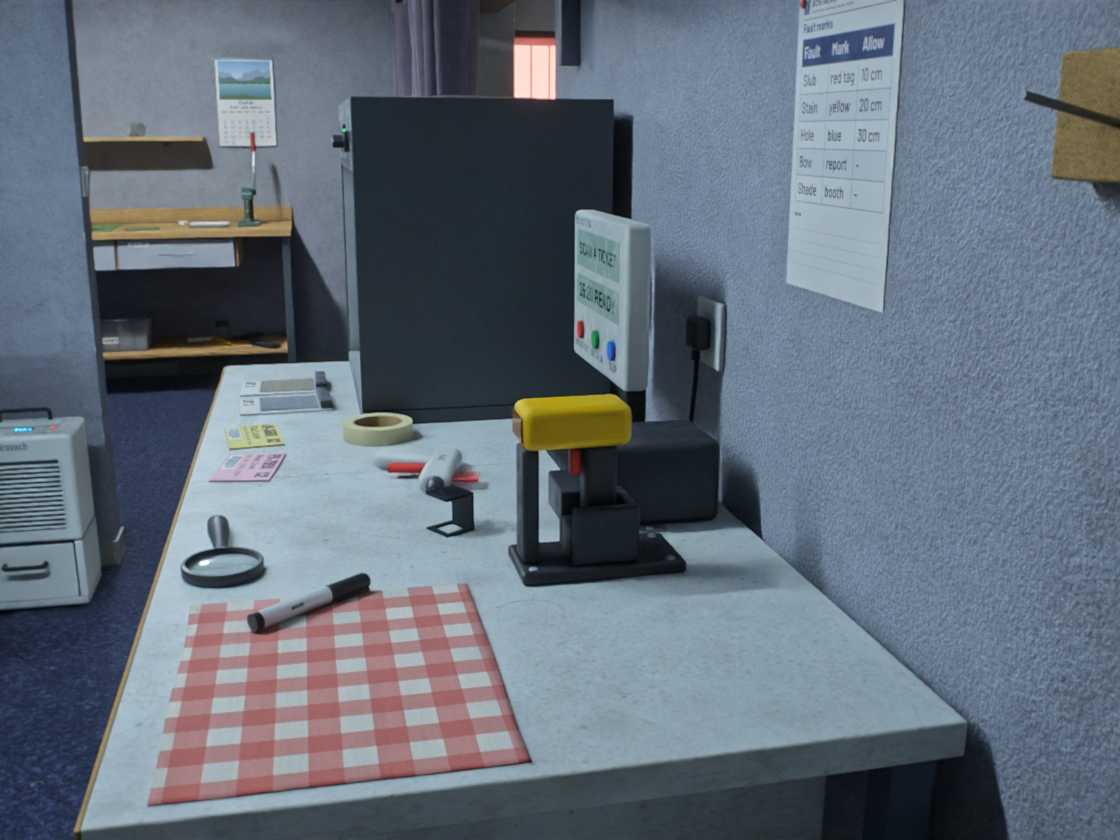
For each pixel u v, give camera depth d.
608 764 0.804
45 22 3.087
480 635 1.009
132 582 3.356
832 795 1.145
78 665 2.823
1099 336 0.719
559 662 0.961
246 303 6.255
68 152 3.183
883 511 1.013
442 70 3.783
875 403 1.018
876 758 0.852
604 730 0.851
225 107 5.962
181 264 5.552
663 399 1.638
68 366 3.326
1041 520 0.788
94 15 5.723
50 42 3.103
